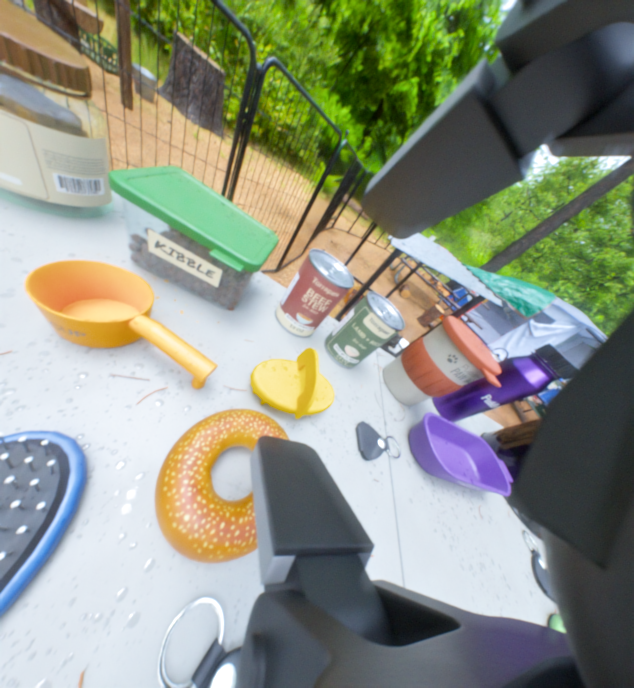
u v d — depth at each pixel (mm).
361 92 5415
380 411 331
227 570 140
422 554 227
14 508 100
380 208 66
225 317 265
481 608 229
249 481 176
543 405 3329
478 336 6101
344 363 335
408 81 4923
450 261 1021
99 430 144
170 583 124
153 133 2048
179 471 130
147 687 102
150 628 112
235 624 128
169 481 127
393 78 5416
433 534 251
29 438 117
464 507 311
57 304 165
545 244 12416
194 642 117
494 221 16662
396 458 285
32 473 108
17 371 139
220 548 121
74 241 212
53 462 105
